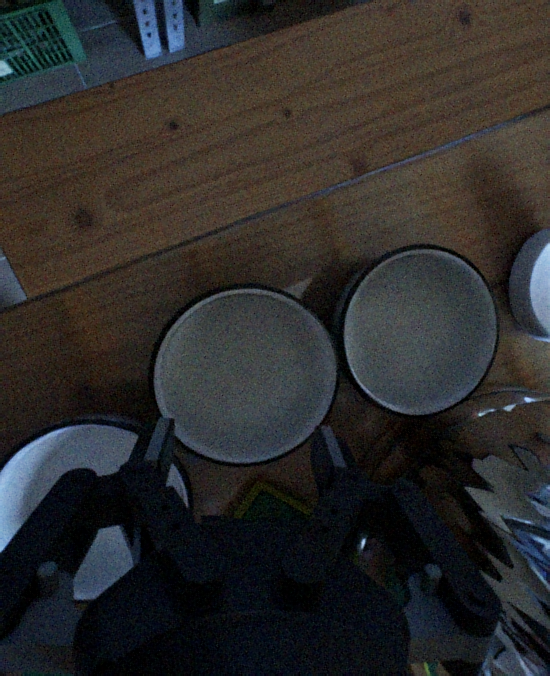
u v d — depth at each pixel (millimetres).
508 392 345
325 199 324
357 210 330
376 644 81
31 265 598
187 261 309
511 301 360
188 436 270
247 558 122
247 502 327
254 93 632
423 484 282
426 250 281
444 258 288
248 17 1008
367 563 292
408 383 331
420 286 329
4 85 925
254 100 633
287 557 113
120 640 96
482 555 216
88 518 146
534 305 342
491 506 232
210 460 268
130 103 600
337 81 654
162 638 76
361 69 660
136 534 137
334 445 187
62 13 791
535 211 361
